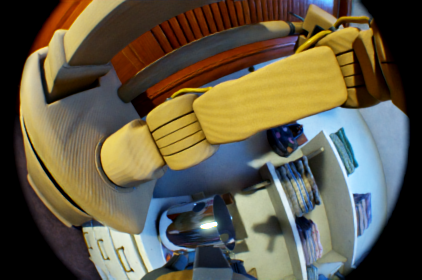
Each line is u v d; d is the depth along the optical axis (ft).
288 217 0.934
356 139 1.438
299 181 1.162
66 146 0.273
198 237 0.767
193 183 2.299
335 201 0.981
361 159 1.209
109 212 0.385
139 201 0.610
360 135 1.399
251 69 1.551
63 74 0.184
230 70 1.453
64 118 0.280
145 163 0.477
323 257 0.646
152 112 0.425
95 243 0.700
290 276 0.725
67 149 0.276
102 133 0.536
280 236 1.380
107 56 0.403
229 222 1.270
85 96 0.441
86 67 0.315
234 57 1.321
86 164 0.364
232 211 1.870
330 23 0.331
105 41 0.282
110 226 0.442
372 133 1.148
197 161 0.447
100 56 0.351
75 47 0.171
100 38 0.239
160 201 1.275
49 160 0.182
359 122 1.502
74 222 0.651
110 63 0.510
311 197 1.020
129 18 0.252
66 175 0.244
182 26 1.010
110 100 0.674
